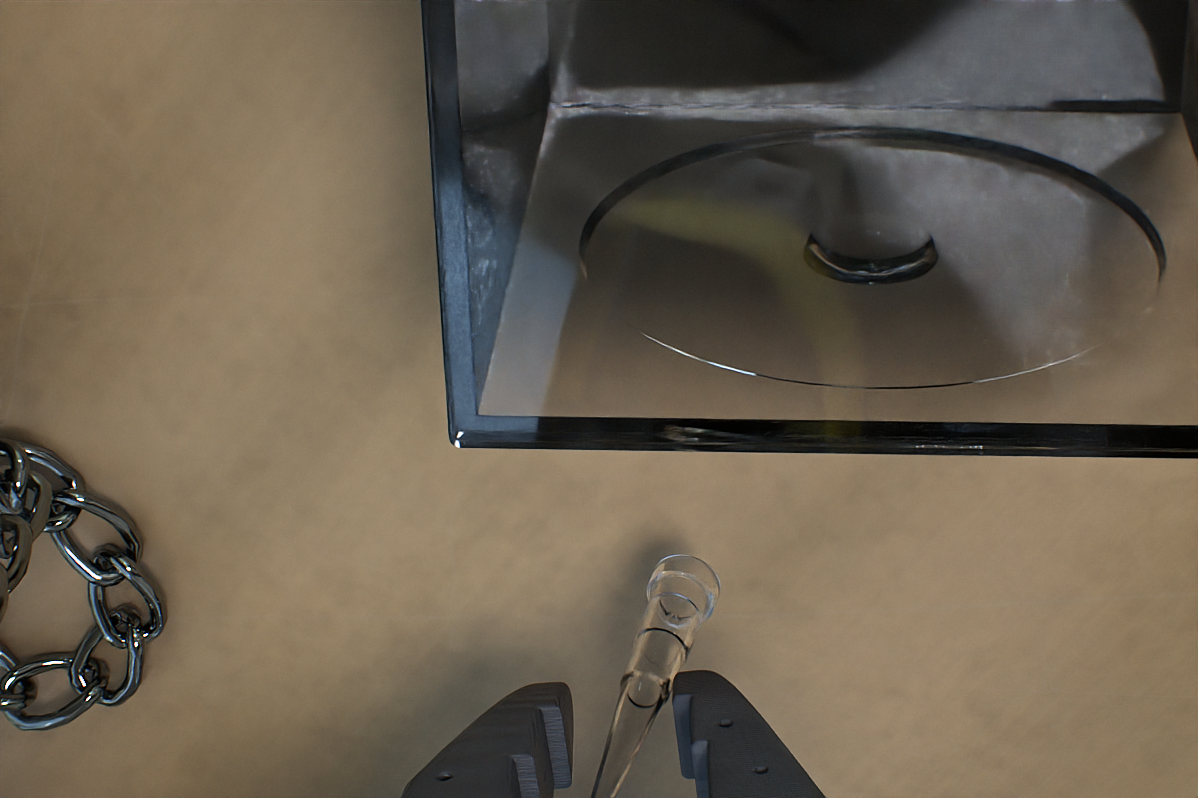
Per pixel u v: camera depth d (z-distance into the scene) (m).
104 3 0.283
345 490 0.314
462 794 0.256
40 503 0.300
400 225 0.294
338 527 0.316
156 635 0.323
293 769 0.337
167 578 0.323
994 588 0.314
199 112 0.289
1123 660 0.318
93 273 0.300
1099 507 0.306
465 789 0.256
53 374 0.308
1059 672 0.319
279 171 0.292
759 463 0.307
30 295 0.303
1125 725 0.323
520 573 0.318
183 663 0.329
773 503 0.310
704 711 0.265
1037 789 0.329
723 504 0.310
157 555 0.321
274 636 0.326
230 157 0.291
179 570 0.322
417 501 0.314
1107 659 0.318
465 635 0.323
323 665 0.328
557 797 0.336
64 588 0.325
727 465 0.307
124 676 0.331
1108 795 0.329
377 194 0.292
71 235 0.298
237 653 0.328
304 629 0.325
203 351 0.305
